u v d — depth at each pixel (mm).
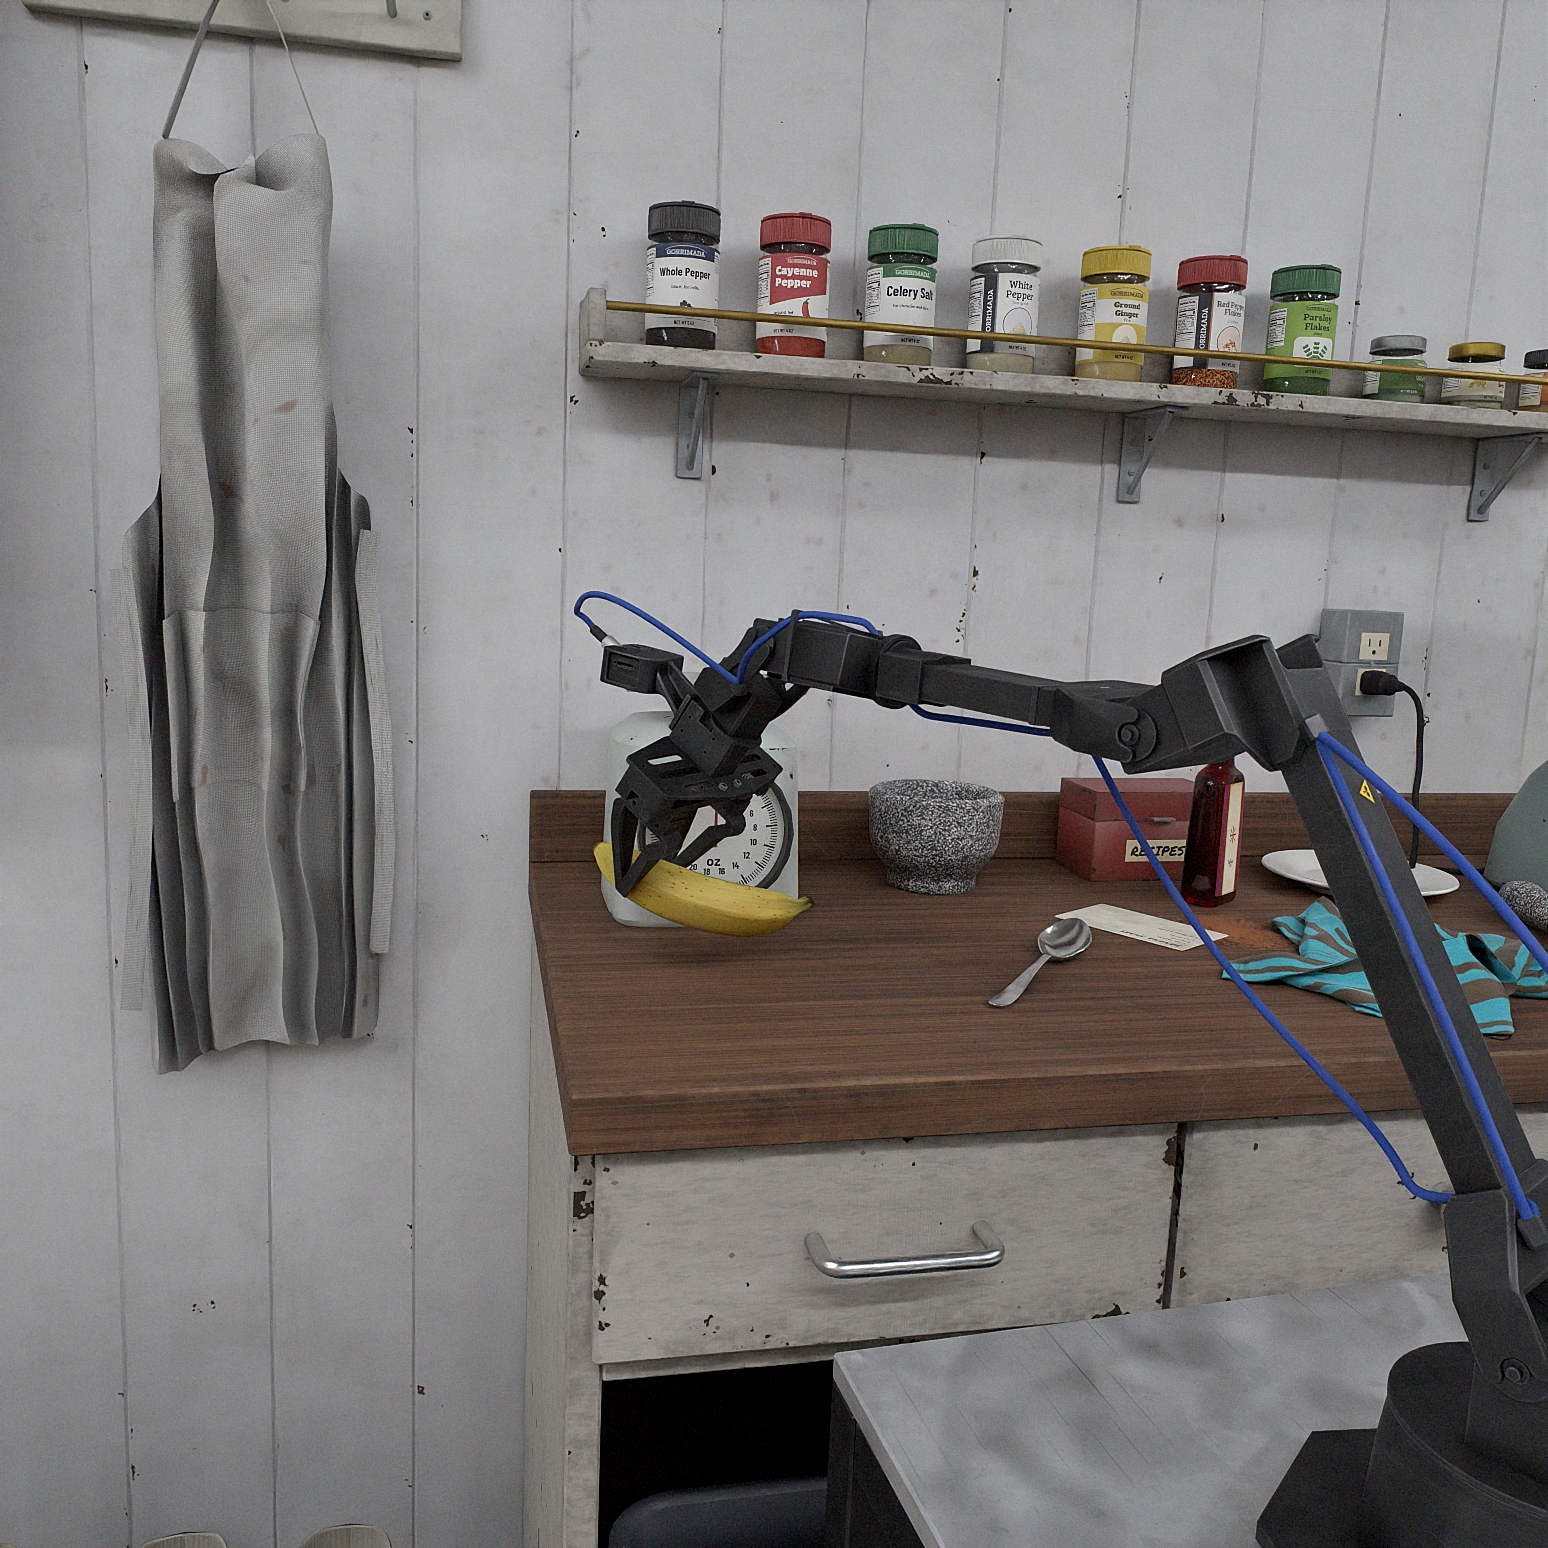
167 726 1228
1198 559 1442
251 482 1148
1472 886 1386
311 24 1163
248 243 1097
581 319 1239
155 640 1188
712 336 1225
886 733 1398
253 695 1226
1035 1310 866
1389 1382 596
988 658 1409
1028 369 1286
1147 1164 867
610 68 1239
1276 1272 902
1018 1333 767
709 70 1258
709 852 1103
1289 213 1402
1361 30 1387
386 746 1246
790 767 1126
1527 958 1015
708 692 904
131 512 1212
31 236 1161
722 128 1269
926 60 1298
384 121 1205
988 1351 748
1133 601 1434
